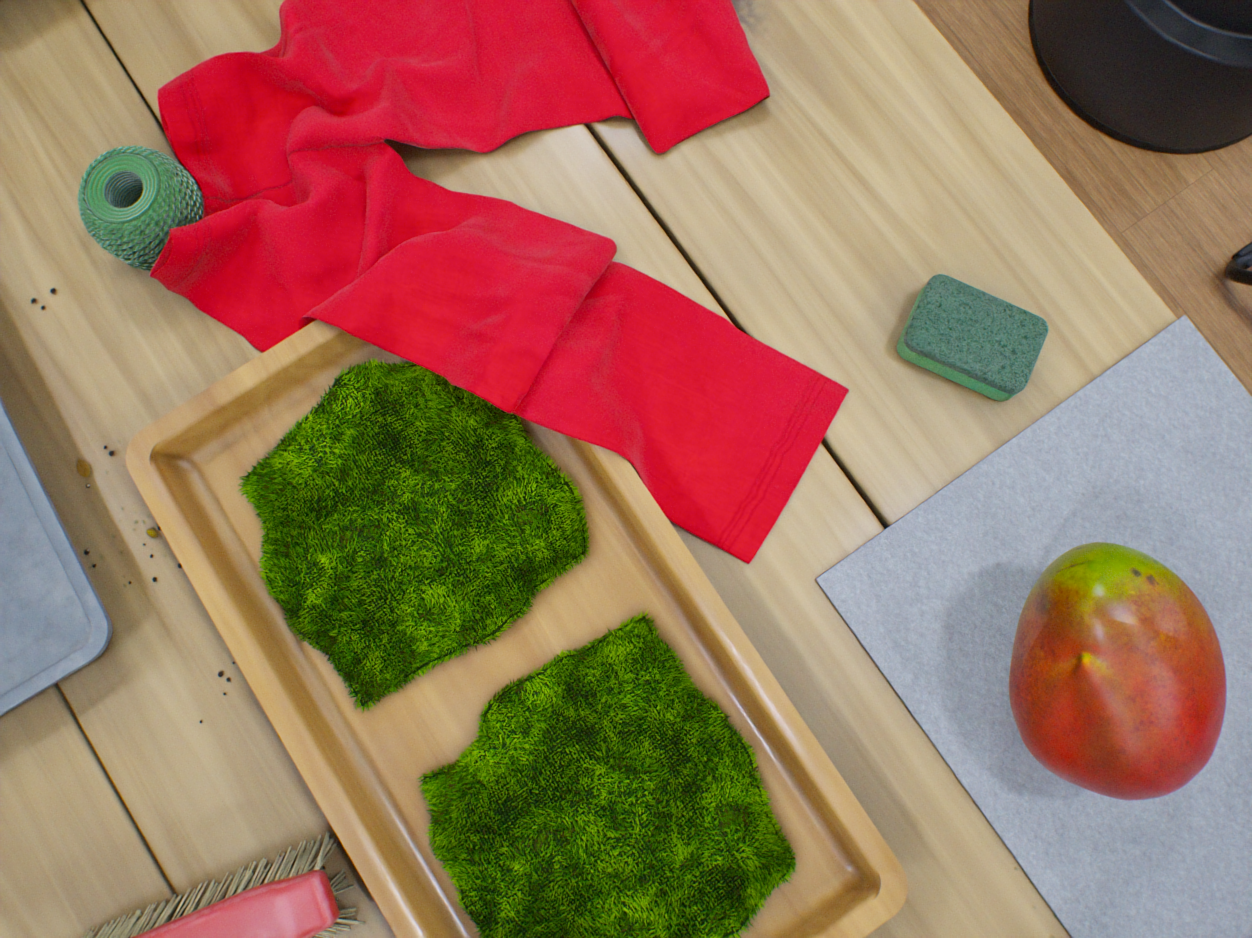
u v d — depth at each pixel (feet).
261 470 1.832
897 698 1.793
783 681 1.801
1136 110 4.445
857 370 1.906
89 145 2.015
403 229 1.944
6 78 2.046
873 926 1.615
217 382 1.798
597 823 1.704
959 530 1.836
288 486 1.818
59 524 1.771
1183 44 4.050
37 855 1.760
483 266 1.819
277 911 1.553
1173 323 1.904
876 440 1.880
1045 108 4.707
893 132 1.996
